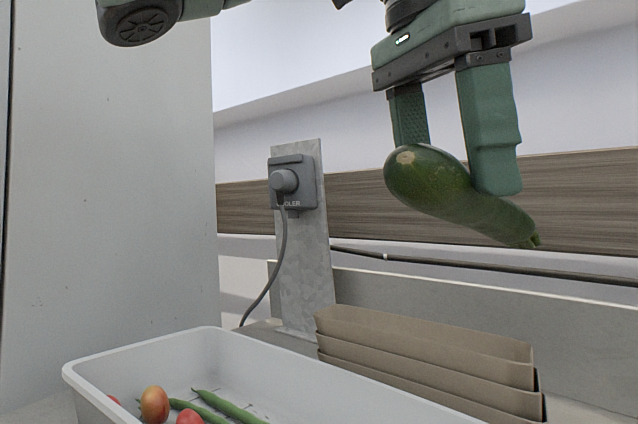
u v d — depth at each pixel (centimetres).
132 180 69.4
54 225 56.7
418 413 30.3
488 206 36.2
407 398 30.9
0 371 49.3
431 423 29.7
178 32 84.2
